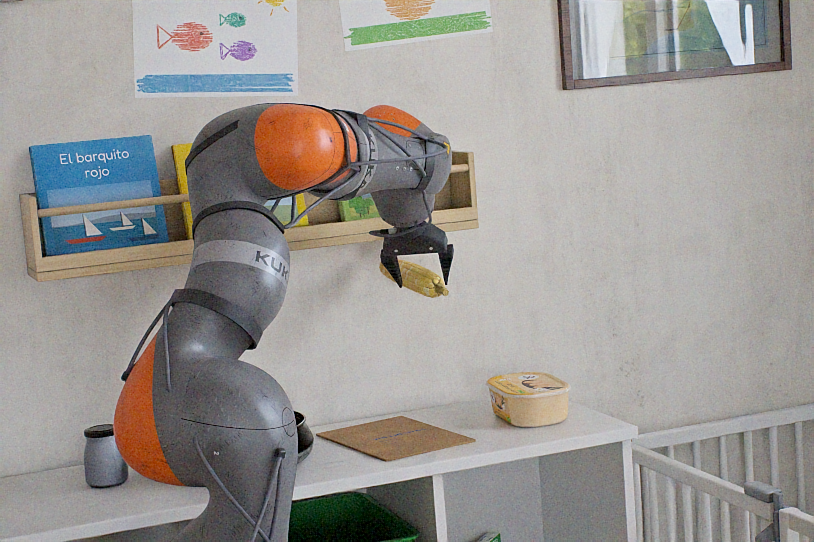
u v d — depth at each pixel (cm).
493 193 305.6
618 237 316.6
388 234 274.4
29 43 270.9
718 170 323.5
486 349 308.5
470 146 302.8
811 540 341.5
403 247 276.8
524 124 306.5
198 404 203.9
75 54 274.0
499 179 305.8
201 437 203.4
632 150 315.8
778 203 329.6
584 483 294.7
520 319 310.5
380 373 300.9
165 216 281.2
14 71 270.5
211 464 204.3
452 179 299.0
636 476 311.5
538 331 312.2
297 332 294.0
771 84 326.0
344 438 282.6
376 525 287.8
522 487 311.5
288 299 292.7
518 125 306.1
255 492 205.2
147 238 275.4
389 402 302.2
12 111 271.1
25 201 266.4
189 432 203.7
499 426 284.7
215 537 206.2
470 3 299.7
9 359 275.2
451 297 304.6
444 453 269.0
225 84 284.1
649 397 323.1
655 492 306.0
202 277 215.4
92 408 281.4
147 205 270.6
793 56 327.3
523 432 279.2
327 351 296.5
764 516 269.3
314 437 286.9
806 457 338.8
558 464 304.0
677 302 323.2
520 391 283.4
